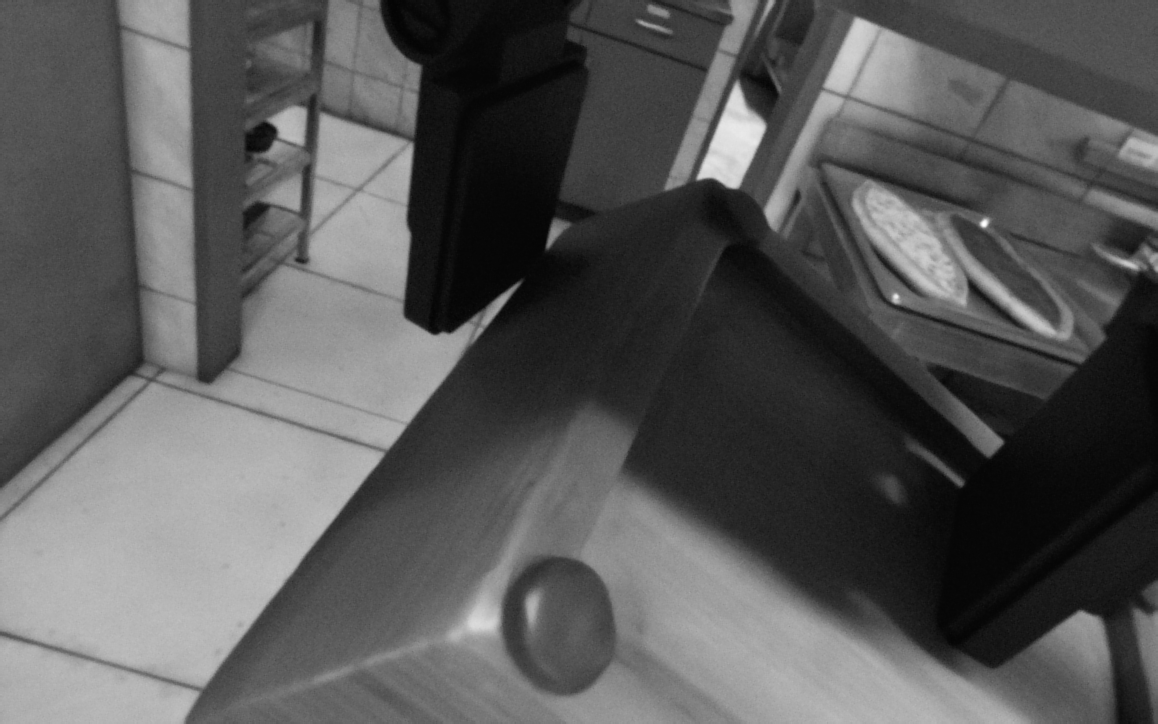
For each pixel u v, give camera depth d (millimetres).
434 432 88
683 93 2468
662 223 101
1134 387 78
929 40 59
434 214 96
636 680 59
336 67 2952
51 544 1221
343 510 86
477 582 57
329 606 68
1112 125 1089
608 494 74
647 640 68
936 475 111
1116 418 78
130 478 1366
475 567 59
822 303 105
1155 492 68
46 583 1167
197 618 1190
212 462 1449
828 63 1086
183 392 1576
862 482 99
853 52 1081
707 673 70
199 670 1127
